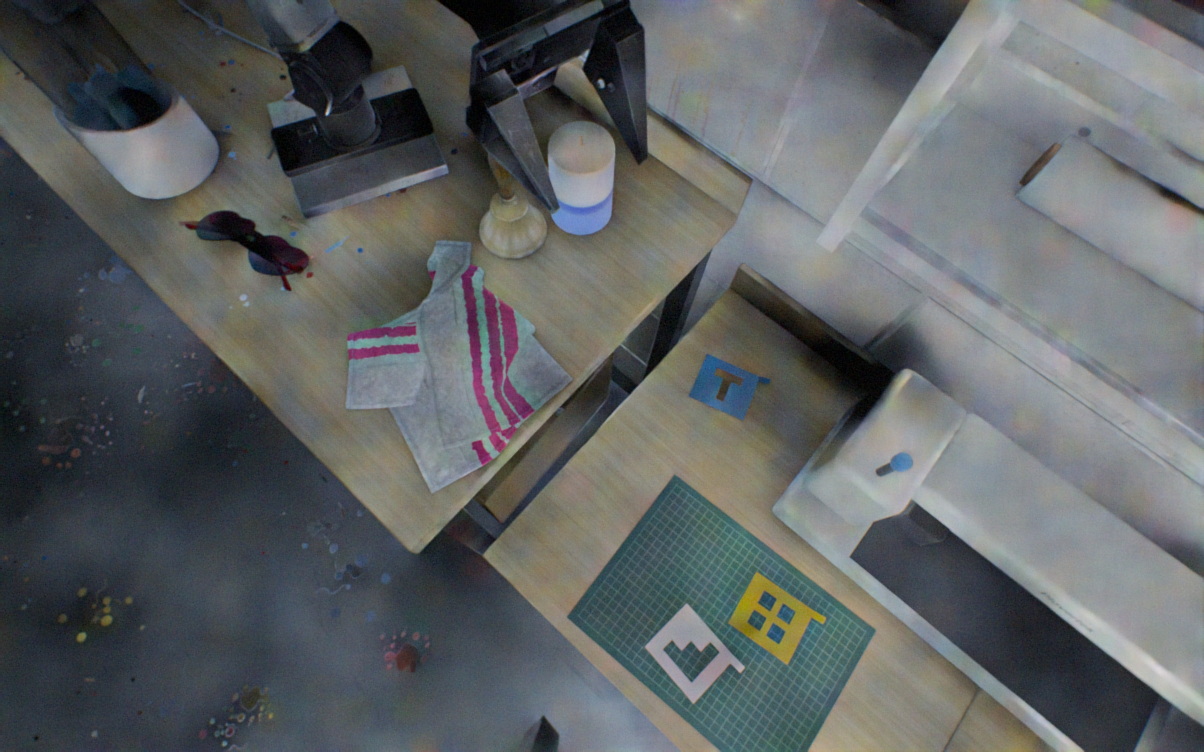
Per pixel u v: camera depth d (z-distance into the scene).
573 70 0.797
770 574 0.761
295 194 0.750
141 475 1.516
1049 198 0.426
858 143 0.598
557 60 0.454
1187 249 0.396
